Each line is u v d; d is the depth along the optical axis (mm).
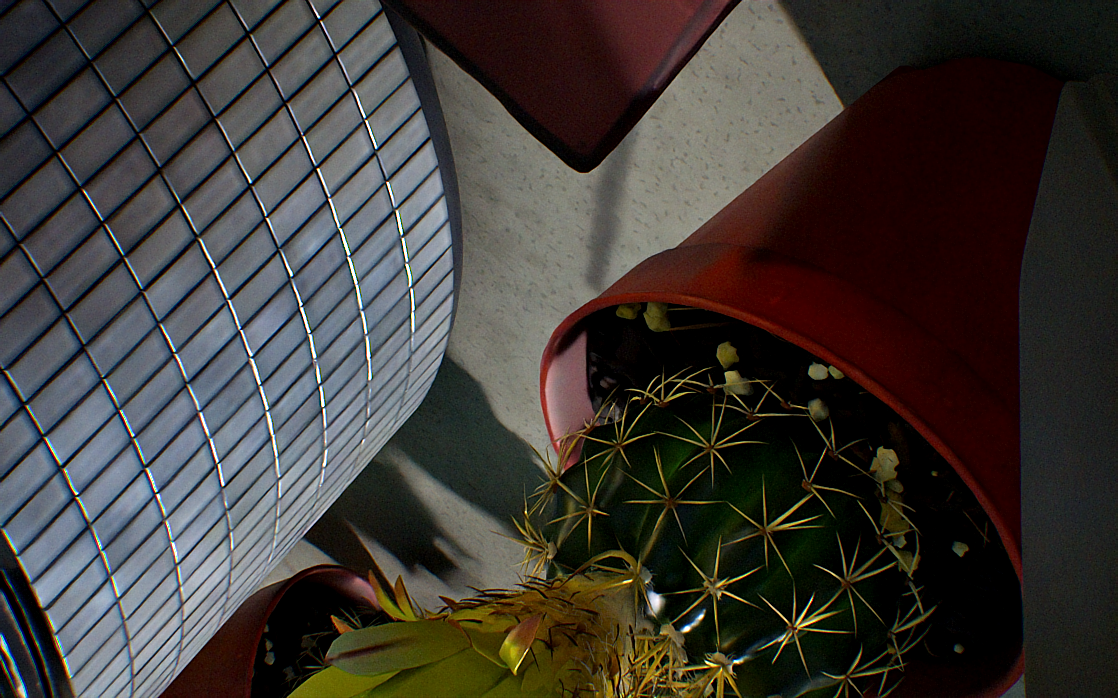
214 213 267
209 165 266
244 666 381
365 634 185
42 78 249
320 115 277
